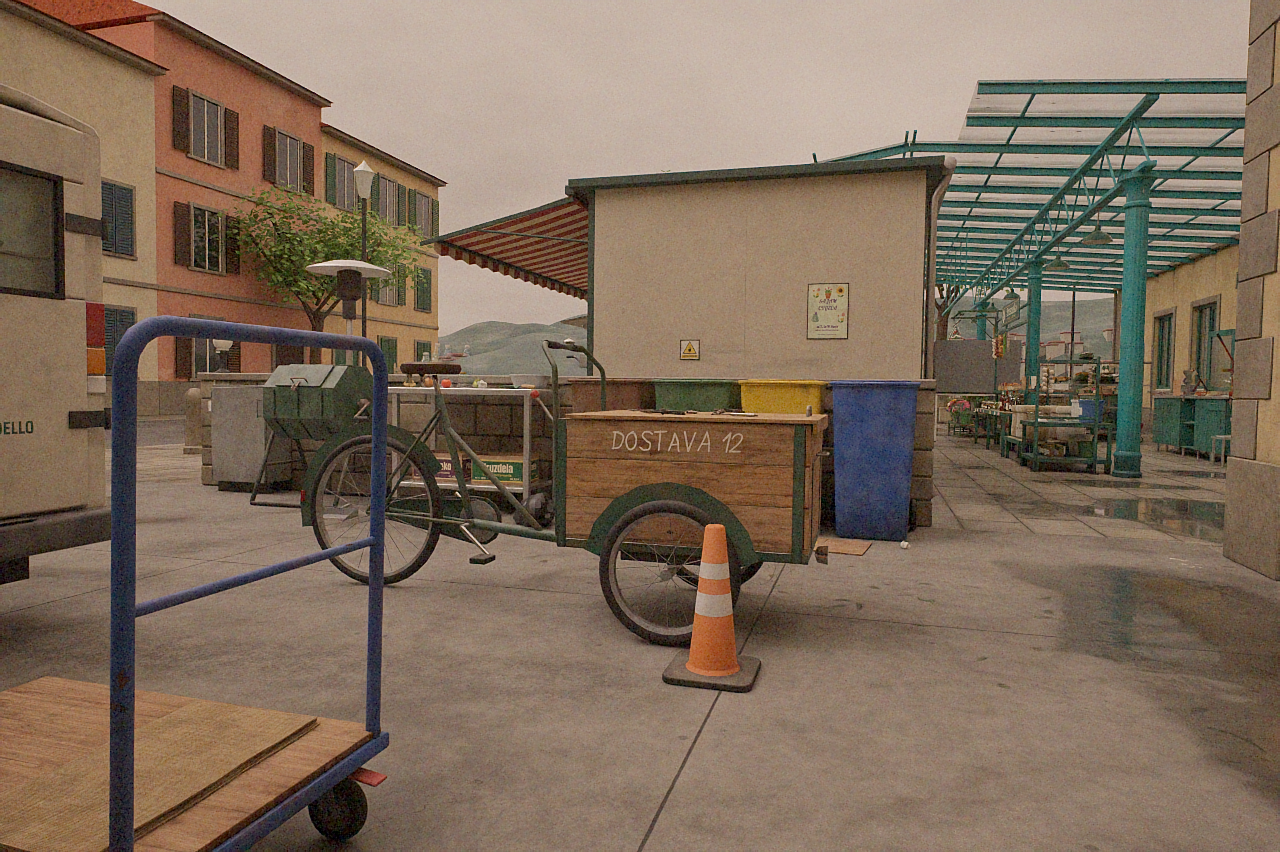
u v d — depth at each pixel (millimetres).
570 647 2670
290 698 2204
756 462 2675
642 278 6601
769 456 2662
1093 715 2164
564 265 9158
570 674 2418
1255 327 4075
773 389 4752
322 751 1450
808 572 3822
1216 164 10464
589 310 6740
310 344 1308
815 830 1578
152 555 3996
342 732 1531
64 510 2767
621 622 2732
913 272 6010
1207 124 8796
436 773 1789
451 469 5556
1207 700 2282
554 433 2905
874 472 4636
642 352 6624
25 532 2553
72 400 2749
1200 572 3940
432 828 1567
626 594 3367
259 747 1428
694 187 6452
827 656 2615
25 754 1423
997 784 1774
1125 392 8413
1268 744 1998
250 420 6232
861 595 3404
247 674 2381
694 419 2720
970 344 13803
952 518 5527
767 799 1695
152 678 2339
